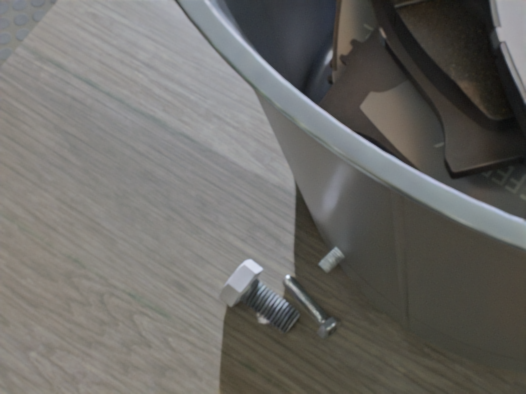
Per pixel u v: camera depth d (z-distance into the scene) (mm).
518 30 321
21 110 490
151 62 498
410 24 363
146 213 463
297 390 424
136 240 457
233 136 478
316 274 446
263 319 438
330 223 359
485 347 380
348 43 408
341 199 300
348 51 407
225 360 431
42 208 466
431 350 428
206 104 486
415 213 251
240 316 439
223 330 437
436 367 425
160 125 483
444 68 348
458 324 357
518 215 349
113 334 438
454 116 349
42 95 493
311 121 209
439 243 264
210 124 481
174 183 469
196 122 482
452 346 408
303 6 449
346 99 387
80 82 495
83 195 468
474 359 417
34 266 454
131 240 457
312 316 433
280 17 423
